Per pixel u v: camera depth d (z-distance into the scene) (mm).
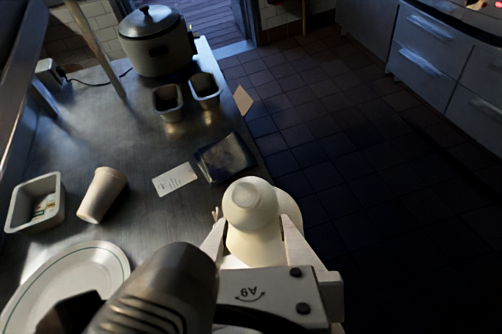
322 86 2598
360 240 1688
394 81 2475
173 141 1080
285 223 275
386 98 2385
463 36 1714
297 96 2563
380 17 2306
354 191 1891
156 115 1191
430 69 1986
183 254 102
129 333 95
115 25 2658
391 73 2570
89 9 2532
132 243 839
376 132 2175
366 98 2419
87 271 800
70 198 978
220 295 156
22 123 1179
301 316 139
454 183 1832
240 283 163
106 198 884
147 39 1203
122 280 759
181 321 94
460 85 1828
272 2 2746
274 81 2747
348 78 2614
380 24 2330
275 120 2413
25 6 597
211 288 99
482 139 1811
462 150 1974
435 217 1714
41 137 1203
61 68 1391
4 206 957
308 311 140
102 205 876
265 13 2956
